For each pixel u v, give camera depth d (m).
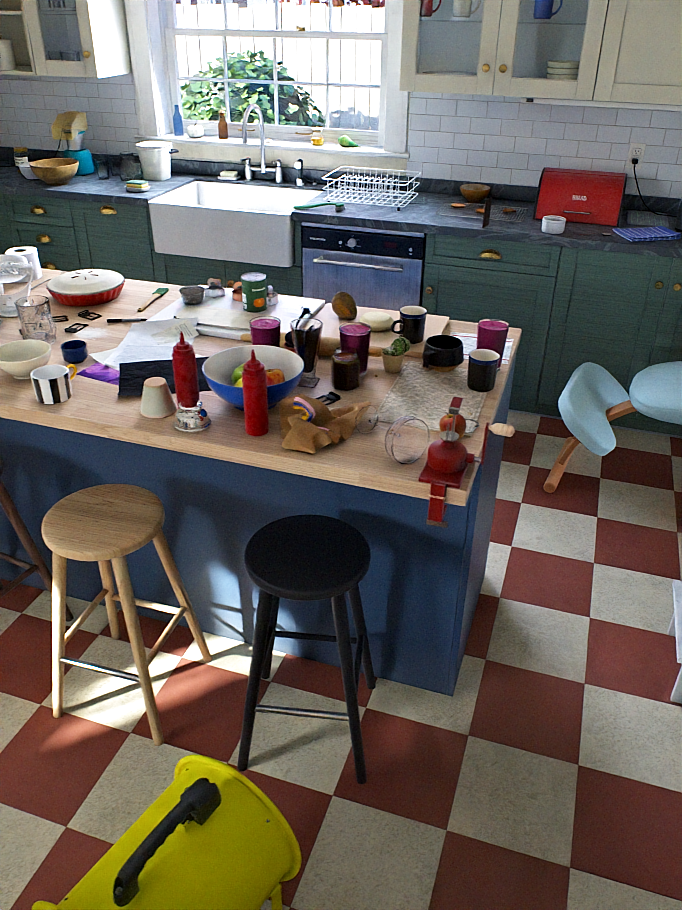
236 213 3.634
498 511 3.090
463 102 3.664
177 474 2.181
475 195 3.687
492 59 3.248
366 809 1.959
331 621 2.280
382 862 1.839
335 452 1.712
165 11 4.047
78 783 2.015
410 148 3.850
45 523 1.934
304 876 1.808
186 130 4.315
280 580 1.756
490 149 3.732
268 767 2.064
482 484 1.939
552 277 3.364
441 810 1.958
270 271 3.793
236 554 2.267
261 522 2.170
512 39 3.186
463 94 3.647
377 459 1.688
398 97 3.738
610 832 1.908
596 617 2.570
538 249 3.323
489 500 2.298
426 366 2.026
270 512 2.139
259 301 2.364
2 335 2.273
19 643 2.446
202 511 2.223
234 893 1.464
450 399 1.929
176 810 1.451
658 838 1.895
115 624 2.410
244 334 2.190
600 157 3.593
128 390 1.965
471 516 1.928
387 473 1.640
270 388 1.775
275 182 4.087
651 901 1.762
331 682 2.320
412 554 2.051
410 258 3.512
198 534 2.276
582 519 3.047
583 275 3.325
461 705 2.249
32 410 1.872
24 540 2.322
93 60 3.815
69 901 1.402
